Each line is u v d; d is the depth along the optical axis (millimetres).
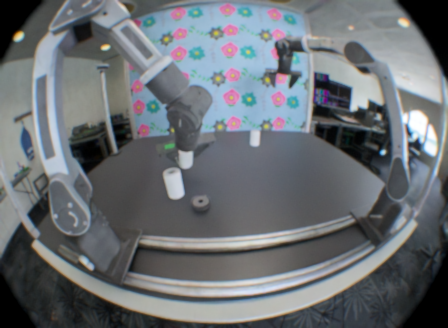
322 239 246
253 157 628
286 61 388
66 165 126
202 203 351
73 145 1936
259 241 249
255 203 374
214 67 845
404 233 152
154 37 707
